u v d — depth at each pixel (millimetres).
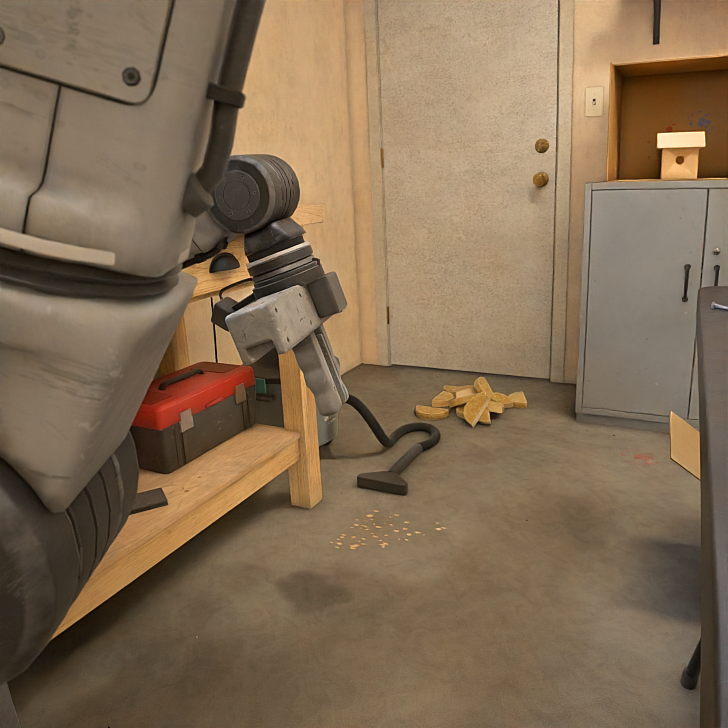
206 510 1481
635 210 2140
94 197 153
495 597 1435
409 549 1645
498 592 1452
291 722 1115
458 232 2943
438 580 1509
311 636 1337
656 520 1714
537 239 2787
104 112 147
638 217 2141
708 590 305
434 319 3114
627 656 1228
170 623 1393
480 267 2939
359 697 1166
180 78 147
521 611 1382
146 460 1590
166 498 1427
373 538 1704
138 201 156
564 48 2519
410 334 3195
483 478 2016
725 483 384
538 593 1440
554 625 1331
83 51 141
